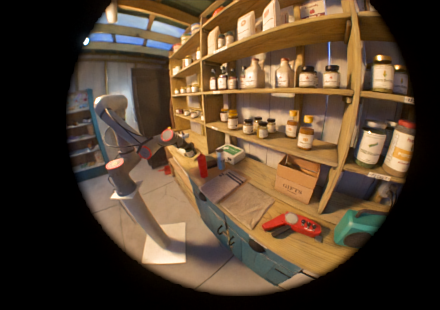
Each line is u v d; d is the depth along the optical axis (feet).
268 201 1.690
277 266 1.068
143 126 5.488
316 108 2.006
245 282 1.566
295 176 1.611
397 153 0.648
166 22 3.650
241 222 1.333
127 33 3.128
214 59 2.611
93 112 4.277
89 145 4.055
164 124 6.420
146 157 1.597
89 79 4.095
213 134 3.299
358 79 0.843
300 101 1.975
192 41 3.083
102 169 4.600
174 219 3.353
